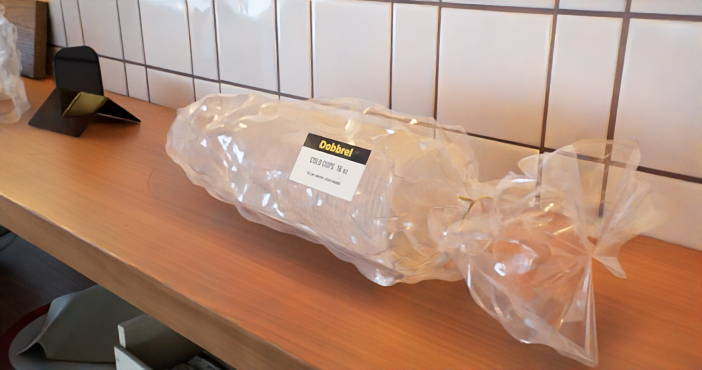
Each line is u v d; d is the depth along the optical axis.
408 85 0.682
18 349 0.892
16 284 1.110
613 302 0.456
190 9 0.894
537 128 0.598
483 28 0.610
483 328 0.426
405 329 0.424
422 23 0.653
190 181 0.684
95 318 0.971
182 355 0.826
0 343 0.897
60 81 0.851
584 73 0.559
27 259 1.195
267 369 0.421
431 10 0.642
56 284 1.109
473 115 0.639
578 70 0.562
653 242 0.545
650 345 0.409
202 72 0.910
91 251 0.551
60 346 0.909
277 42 0.799
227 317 0.440
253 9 0.811
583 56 0.556
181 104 0.962
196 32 0.897
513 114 0.611
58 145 0.801
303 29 0.763
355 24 0.709
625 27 0.531
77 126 0.840
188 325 0.475
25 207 0.621
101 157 0.758
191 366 0.807
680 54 0.508
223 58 0.872
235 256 0.522
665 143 0.530
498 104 0.619
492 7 0.602
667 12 0.508
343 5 0.714
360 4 0.699
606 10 0.536
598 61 0.549
